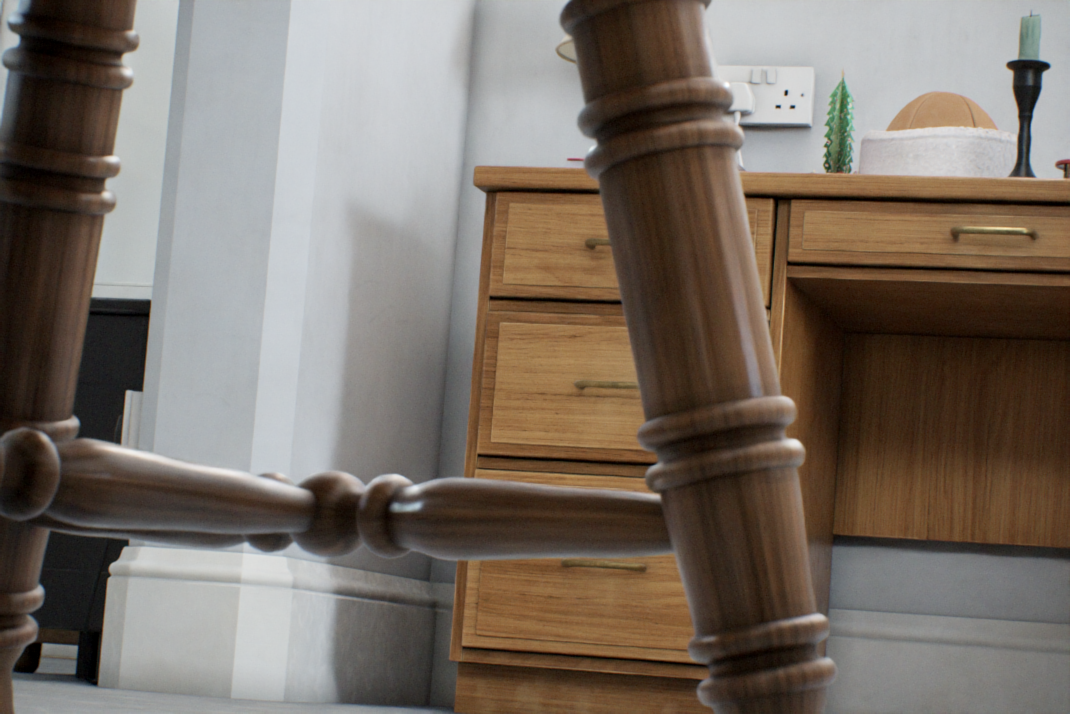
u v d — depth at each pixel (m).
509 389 3.612
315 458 3.687
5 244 1.261
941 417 3.999
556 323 3.610
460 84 4.256
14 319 1.263
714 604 1.032
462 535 1.115
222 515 1.113
